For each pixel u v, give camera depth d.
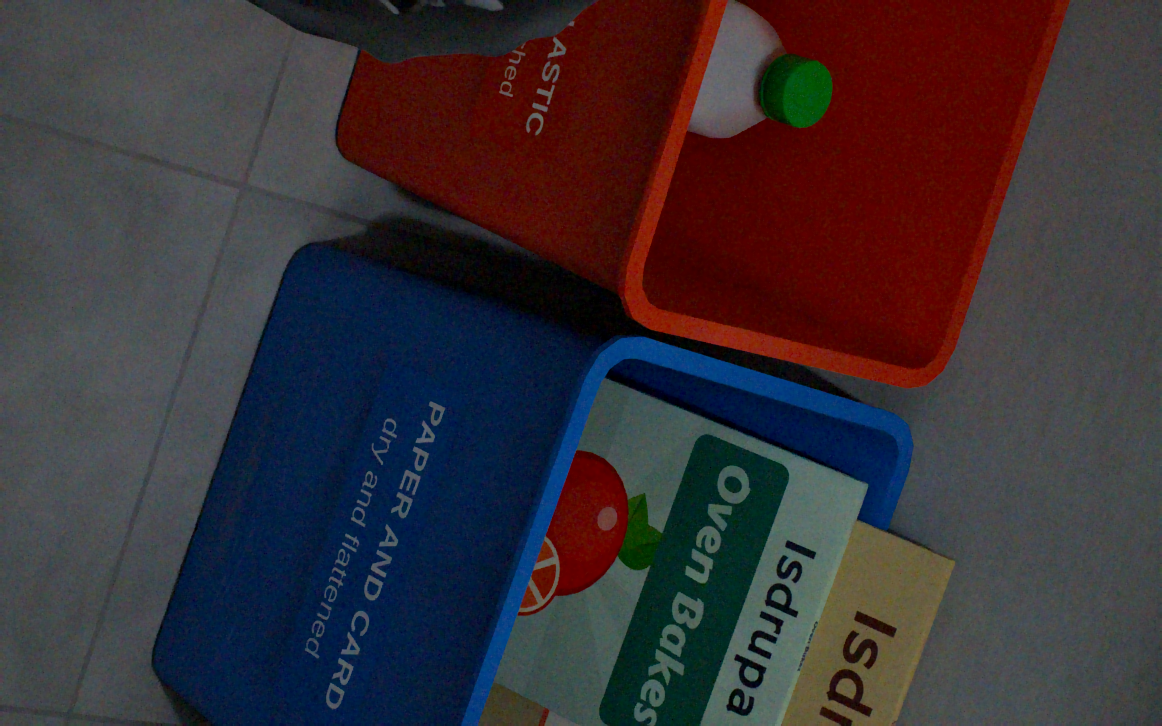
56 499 1.520
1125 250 1.459
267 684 1.500
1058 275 1.488
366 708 1.429
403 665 1.414
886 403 1.559
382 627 1.433
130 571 1.568
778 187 1.616
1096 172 1.482
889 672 1.493
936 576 1.485
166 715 1.615
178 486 1.573
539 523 1.351
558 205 1.403
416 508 1.434
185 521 1.583
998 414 1.500
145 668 1.595
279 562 1.517
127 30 1.464
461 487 1.411
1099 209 1.476
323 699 1.456
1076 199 1.489
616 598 1.588
